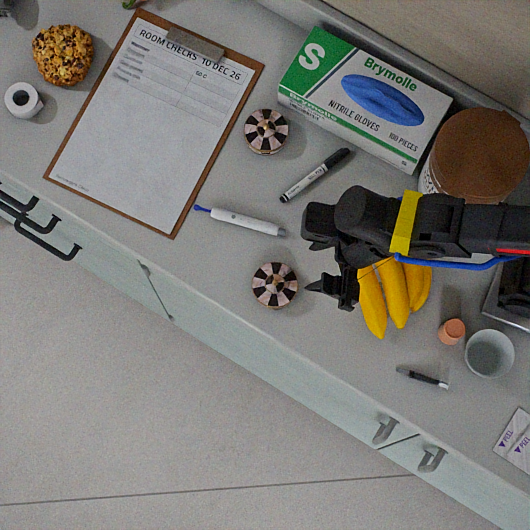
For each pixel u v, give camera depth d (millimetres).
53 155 1605
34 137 1611
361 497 2371
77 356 2438
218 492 2371
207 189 1594
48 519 2356
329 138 1614
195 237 1577
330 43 1565
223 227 1581
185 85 1627
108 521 2356
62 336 2449
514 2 1279
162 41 1643
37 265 2486
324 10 1564
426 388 1529
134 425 2404
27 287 2474
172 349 2443
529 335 1547
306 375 1798
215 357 2440
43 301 2467
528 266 1396
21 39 1647
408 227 1282
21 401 2414
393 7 1464
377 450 2278
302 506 2366
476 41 1417
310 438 2400
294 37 1651
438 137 1423
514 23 1321
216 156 1603
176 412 2411
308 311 1553
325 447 2395
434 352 1541
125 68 1633
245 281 1563
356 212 1280
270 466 2385
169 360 2438
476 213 1234
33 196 1660
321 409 2168
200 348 2444
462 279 1565
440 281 1564
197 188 1591
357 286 1401
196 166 1597
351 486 2376
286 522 2357
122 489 2372
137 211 1581
